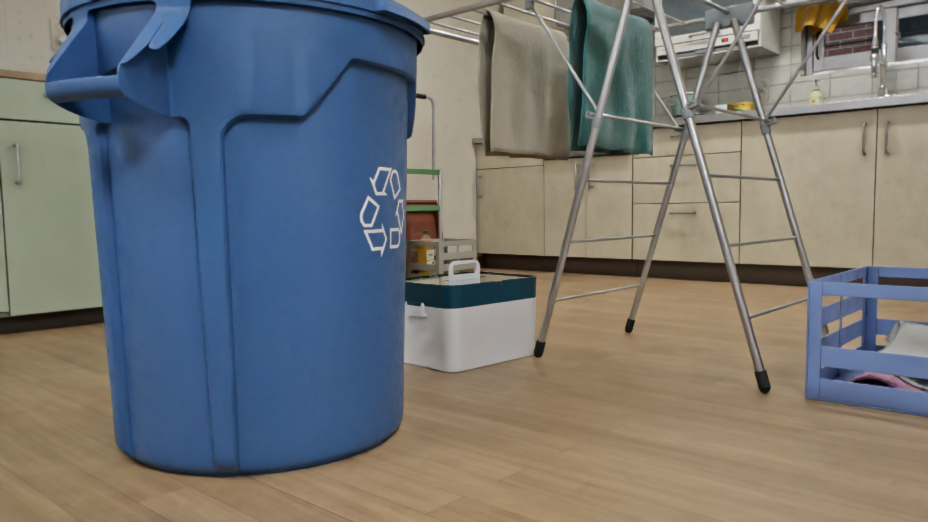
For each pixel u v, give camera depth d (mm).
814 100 3769
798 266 3506
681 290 3386
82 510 965
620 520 912
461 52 4600
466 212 4706
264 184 1027
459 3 4565
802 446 1181
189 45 979
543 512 939
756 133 3534
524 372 1740
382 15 1087
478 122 4753
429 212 4408
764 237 3545
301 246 1057
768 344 2048
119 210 1068
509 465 1112
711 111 4235
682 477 1053
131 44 995
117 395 1109
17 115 2357
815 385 1458
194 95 987
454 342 1736
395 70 1150
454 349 1738
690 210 3788
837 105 3257
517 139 2039
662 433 1258
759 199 3548
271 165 1027
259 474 1086
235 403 1048
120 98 1036
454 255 3792
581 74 1932
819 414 1359
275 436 1072
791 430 1265
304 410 1085
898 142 3136
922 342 1620
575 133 1929
